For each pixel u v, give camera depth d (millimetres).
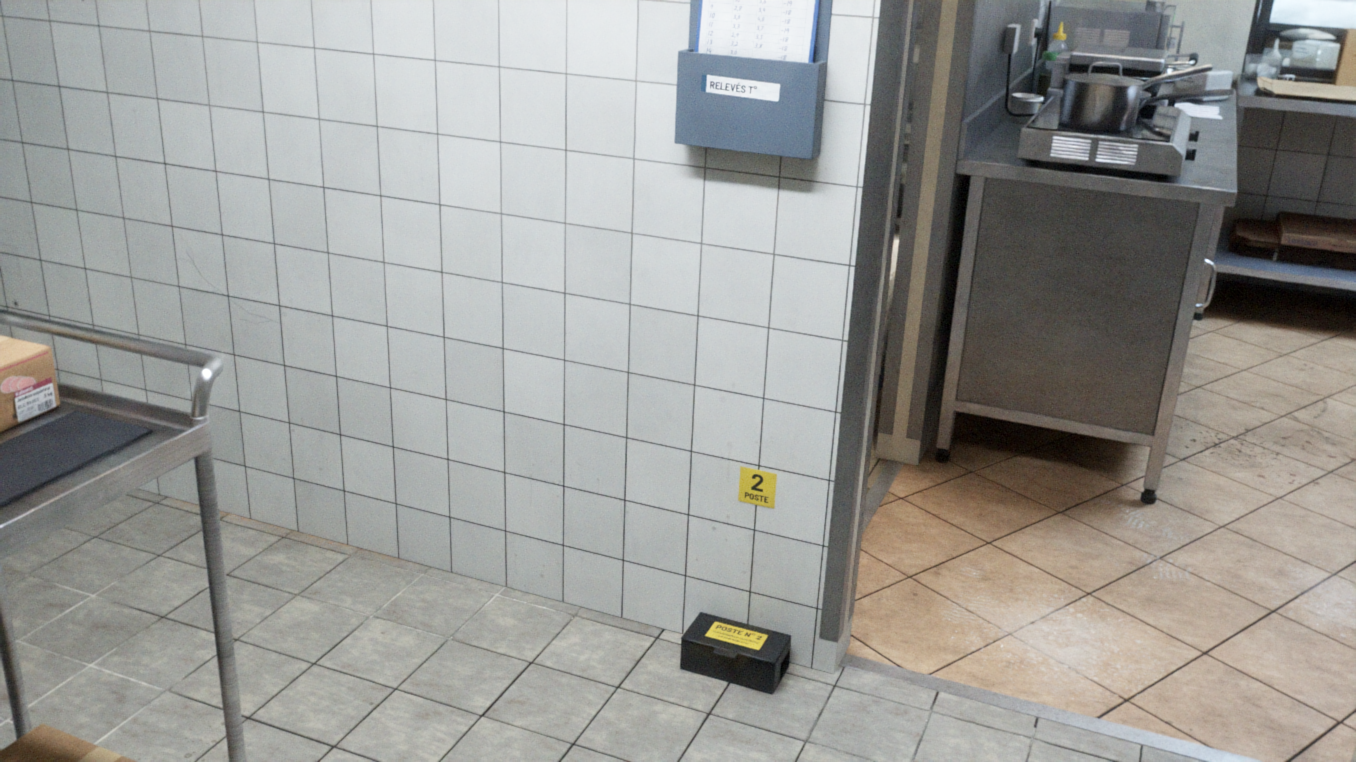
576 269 2579
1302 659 2789
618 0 2350
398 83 2597
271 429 3066
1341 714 2604
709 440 2592
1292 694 2663
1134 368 3370
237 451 3136
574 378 2671
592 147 2472
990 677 2677
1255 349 4738
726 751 2414
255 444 3104
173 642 2679
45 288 3210
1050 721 2542
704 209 2423
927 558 3147
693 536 2687
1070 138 3227
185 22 2757
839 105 2253
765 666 2571
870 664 2701
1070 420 3488
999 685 2651
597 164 2480
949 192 3353
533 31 2438
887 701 2583
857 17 2189
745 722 2500
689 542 2696
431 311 2758
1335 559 3226
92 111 2948
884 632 2825
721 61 2256
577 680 2609
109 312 3148
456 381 2796
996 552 3190
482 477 2858
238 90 2762
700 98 2295
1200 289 4999
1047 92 3995
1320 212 5351
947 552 3180
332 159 2726
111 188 3006
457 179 2619
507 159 2556
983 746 2459
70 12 2874
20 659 2601
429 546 2992
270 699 2513
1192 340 4808
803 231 2359
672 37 2333
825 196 2320
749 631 2657
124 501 3261
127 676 2563
